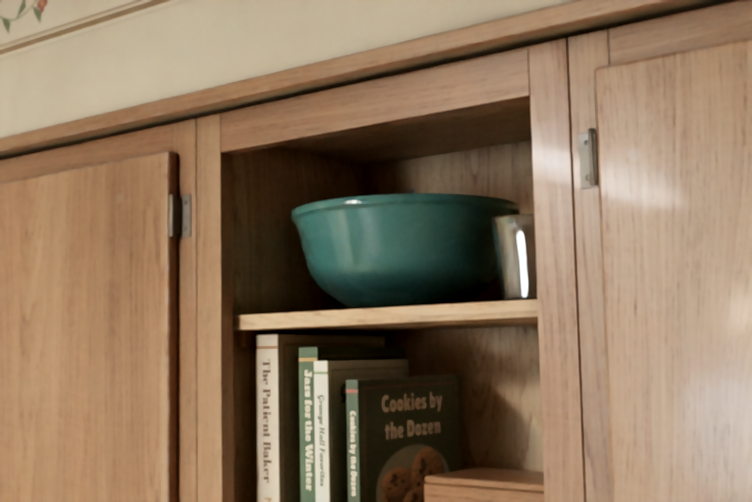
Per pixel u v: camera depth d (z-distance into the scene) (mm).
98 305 1226
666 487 804
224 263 1138
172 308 1160
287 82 1048
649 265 825
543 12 879
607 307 844
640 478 817
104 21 1242
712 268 795
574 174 887
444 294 1105
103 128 1222
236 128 1133
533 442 1224
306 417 1117
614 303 840
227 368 1129
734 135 792
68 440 1242
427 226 1063
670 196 819
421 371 1325
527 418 1231
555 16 872
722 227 792
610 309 842
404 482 1128
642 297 827
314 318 1081
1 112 1357
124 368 1191
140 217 1193
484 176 1289
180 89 1154
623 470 826
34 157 1349
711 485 784
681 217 812
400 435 1128
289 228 1261
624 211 841
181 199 1175
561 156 896
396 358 1231
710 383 790
